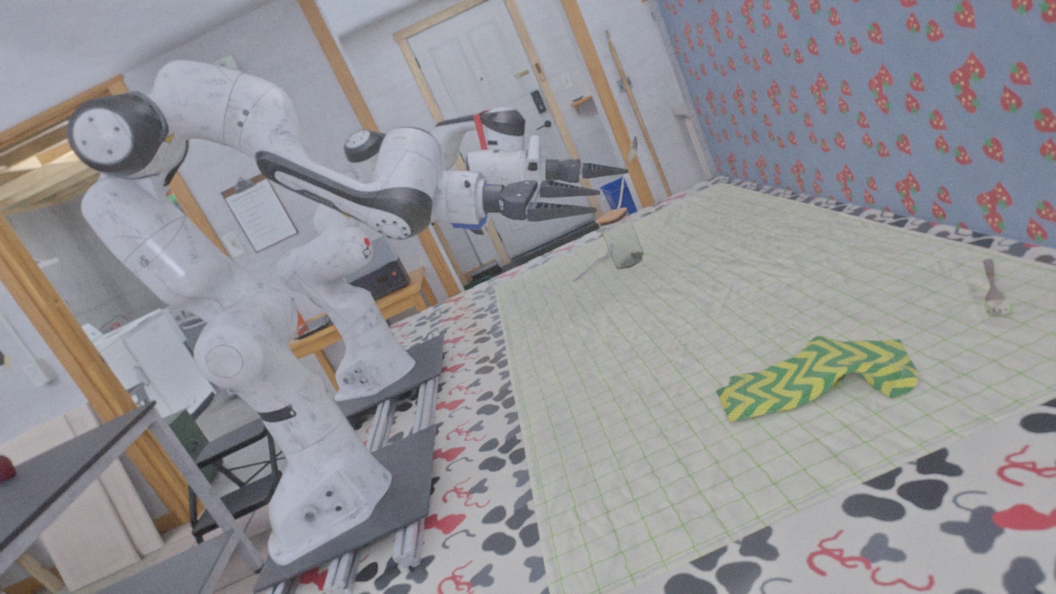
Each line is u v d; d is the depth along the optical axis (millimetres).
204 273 922
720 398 923
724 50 1699
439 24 5011
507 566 814
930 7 953
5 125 2703
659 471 856
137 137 820
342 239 1438
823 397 849
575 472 938
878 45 1104
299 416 980
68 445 2286
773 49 1452
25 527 1633
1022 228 972
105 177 892
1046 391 692
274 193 2965
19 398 3108
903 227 1209
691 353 1115
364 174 1648
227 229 2994
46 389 3110
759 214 1628
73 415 3133
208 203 2953
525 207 977
